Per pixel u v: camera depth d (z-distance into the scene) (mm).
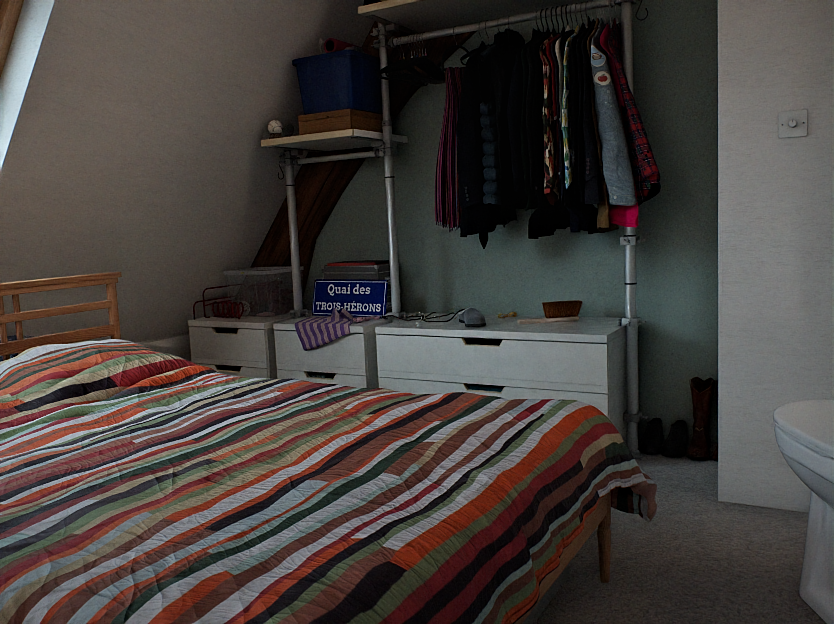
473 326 3350
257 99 3621
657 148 3322
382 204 4070
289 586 1104
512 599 1376
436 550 1252
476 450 1725
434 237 3936
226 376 2698
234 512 1409
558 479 1675
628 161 2927
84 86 2846
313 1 3473
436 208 3500
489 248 3787
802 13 2380
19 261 3162
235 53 3319
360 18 3806
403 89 3876
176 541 1286
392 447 1749
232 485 1564
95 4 2660
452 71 3406
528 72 3069
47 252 3247
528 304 3720
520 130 3125
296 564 1188
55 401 2302
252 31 3309
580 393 3067
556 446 1774
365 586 1113
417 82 3830
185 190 3658
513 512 1470
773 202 2490
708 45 3166
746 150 2511
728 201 2559
